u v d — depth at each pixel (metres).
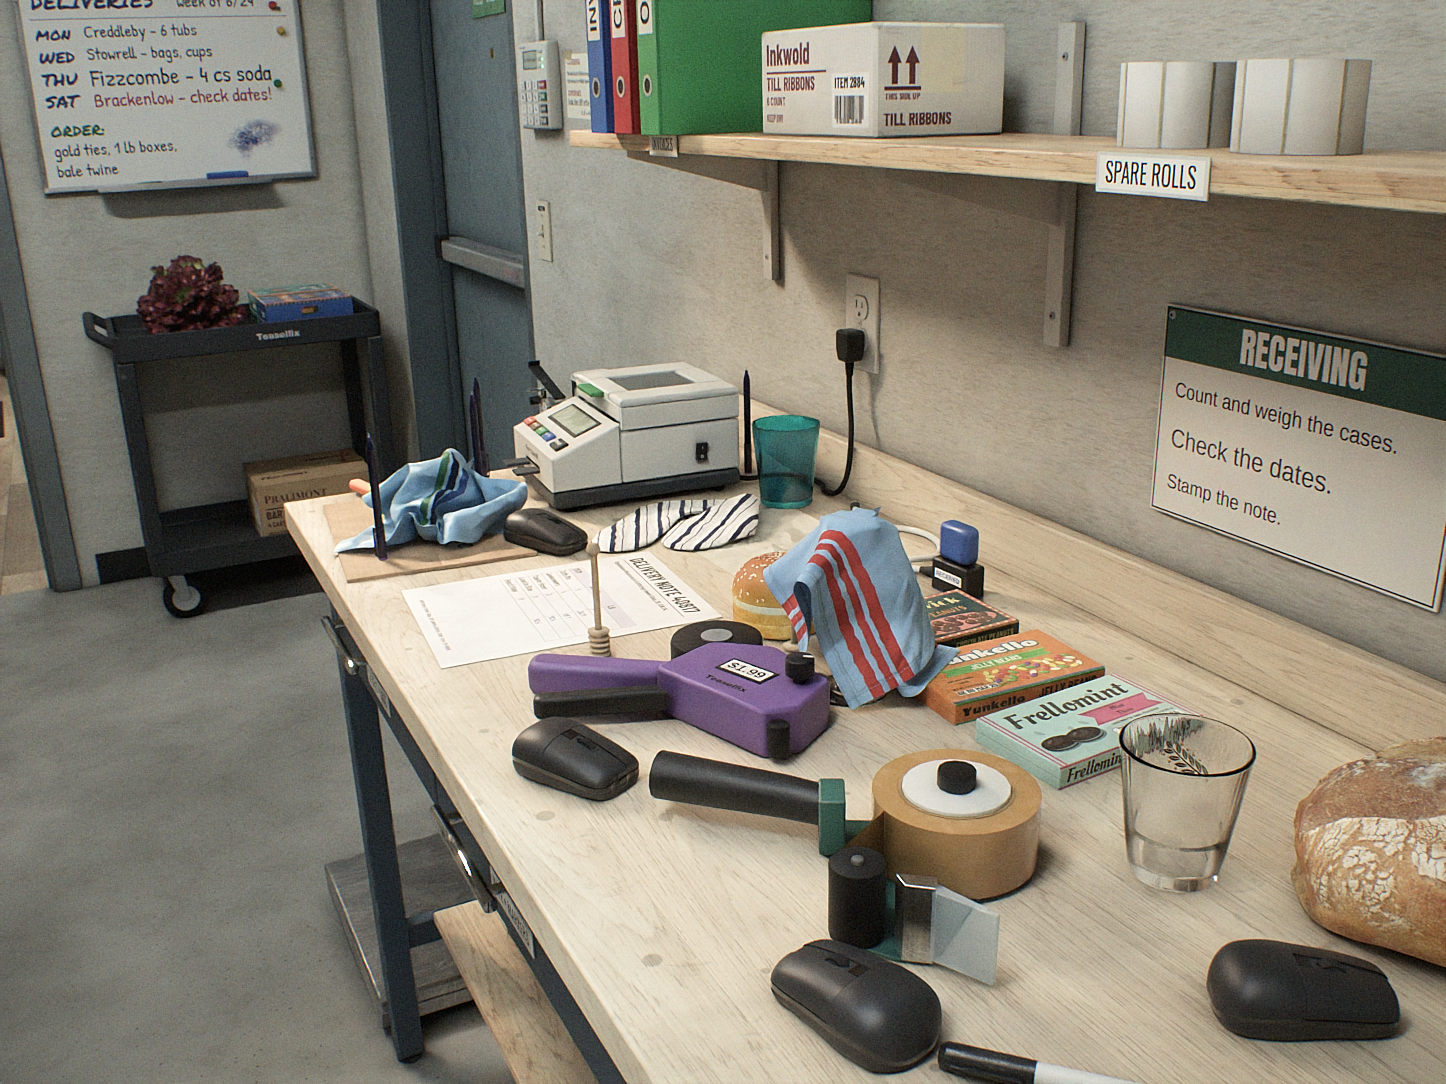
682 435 1.631
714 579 1.382
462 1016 2.065
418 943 1.917
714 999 0.741
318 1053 1.985
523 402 3.318
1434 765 0.773
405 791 2.749
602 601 1.326
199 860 2.505
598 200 2.281
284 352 4.034
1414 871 0.731
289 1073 1.943
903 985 0.695
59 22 3.477
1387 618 0.991
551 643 1.227
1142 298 1.165
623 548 1.467
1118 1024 0.711
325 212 3.969
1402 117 0.905
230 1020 2.059
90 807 2.699
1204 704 1.079
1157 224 1.133
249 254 3.901
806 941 0.790
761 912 0.820
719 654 1.096
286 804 2.704
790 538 1.502
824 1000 0.699
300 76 3.807
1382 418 0.959
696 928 0.805
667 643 1.224
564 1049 1.621
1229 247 1.066
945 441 1.477
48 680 3.309
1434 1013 0.709
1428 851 0.731
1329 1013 0.684
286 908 2.351
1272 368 1.043
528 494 1.689
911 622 1.076
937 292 1.441
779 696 1.018
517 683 1.148
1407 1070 0.668
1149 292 1.156
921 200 1.437
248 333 3.516
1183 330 1.121
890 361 1.549
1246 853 0.867
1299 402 1.025
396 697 1.167
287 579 3.984
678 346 2.084
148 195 3.724
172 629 3.621
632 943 0.792
